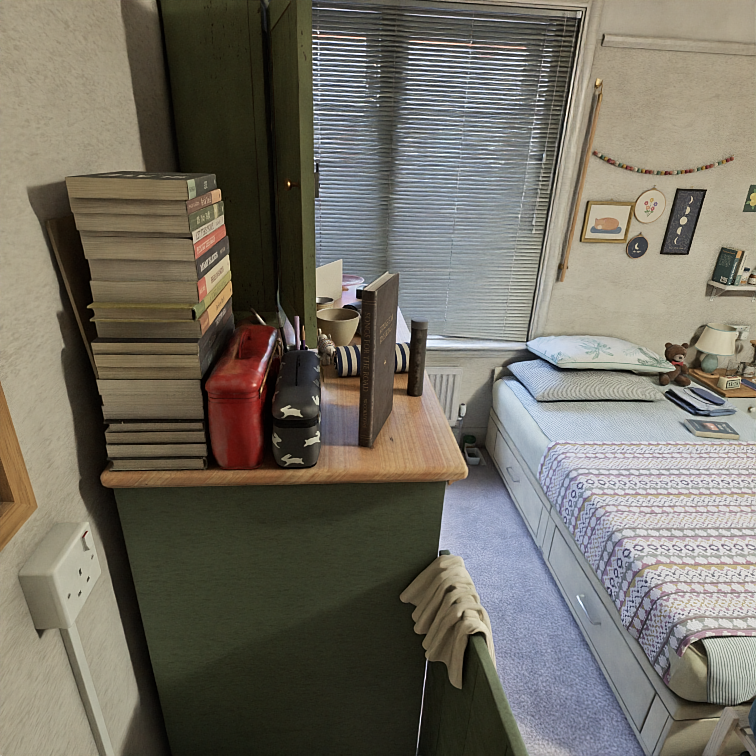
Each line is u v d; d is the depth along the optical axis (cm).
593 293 299.6
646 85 255.9
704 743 152.3
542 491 238.0
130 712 83.4
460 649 68.1
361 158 260.4
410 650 87.9
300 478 68.4
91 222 57.8
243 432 64.8
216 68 101.0
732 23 247.8
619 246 289.2
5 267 51.7
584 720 173.5
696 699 143.4
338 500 73.4
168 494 70.5
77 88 66.4
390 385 81.3
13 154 53.1
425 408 86.4
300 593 80.2
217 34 98.7
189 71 100.8
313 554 77.2
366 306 65.6
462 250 285.1
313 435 66.5
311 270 92.7
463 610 70.2
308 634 84.2
